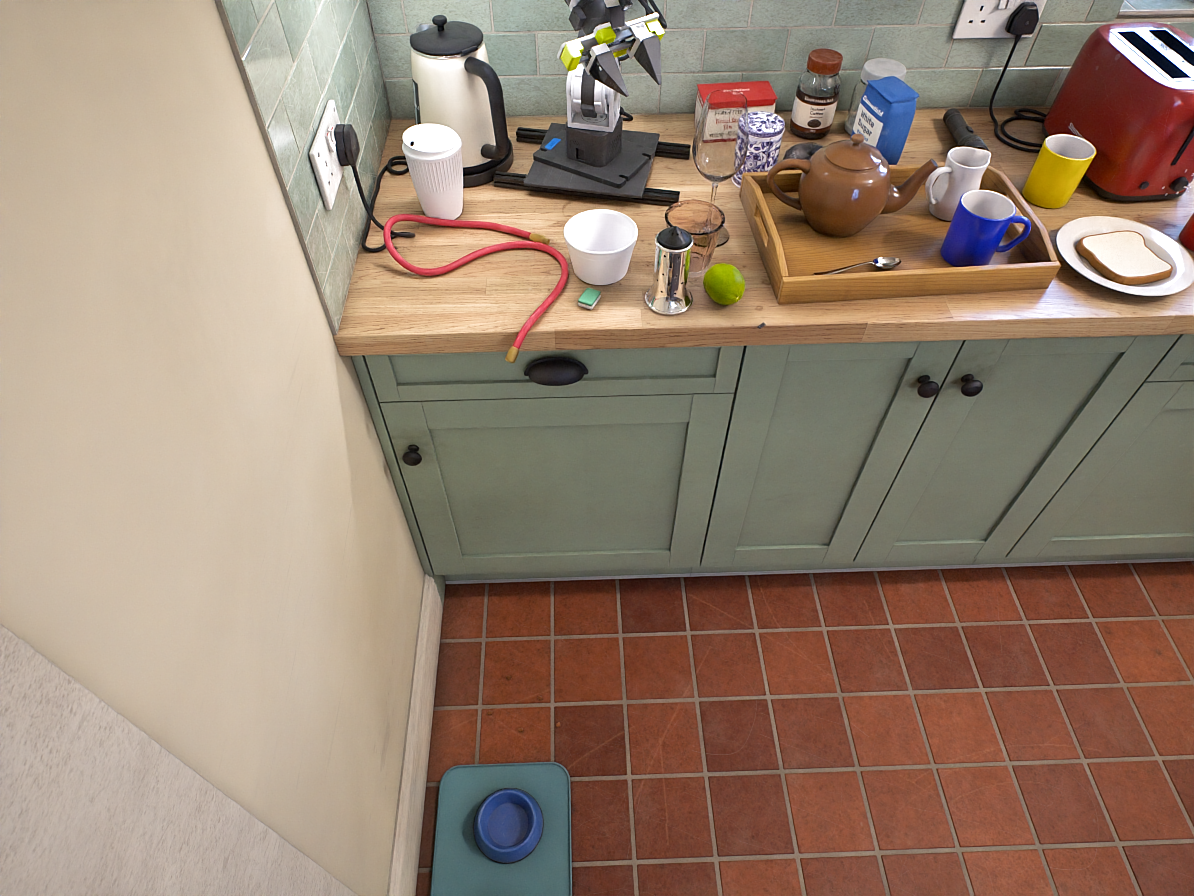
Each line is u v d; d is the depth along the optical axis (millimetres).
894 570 1919
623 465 1462
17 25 495
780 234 1258
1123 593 1877
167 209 673
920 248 1234
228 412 780
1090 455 1473
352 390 1216
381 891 1304
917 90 1496
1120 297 1172
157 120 661
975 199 1183
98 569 563
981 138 1383
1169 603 1860
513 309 1158
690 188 1357
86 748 534
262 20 880
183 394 692
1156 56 1268
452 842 1532
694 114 1518
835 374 1289
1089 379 1319
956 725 1678
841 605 1859
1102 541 1723
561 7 1359
